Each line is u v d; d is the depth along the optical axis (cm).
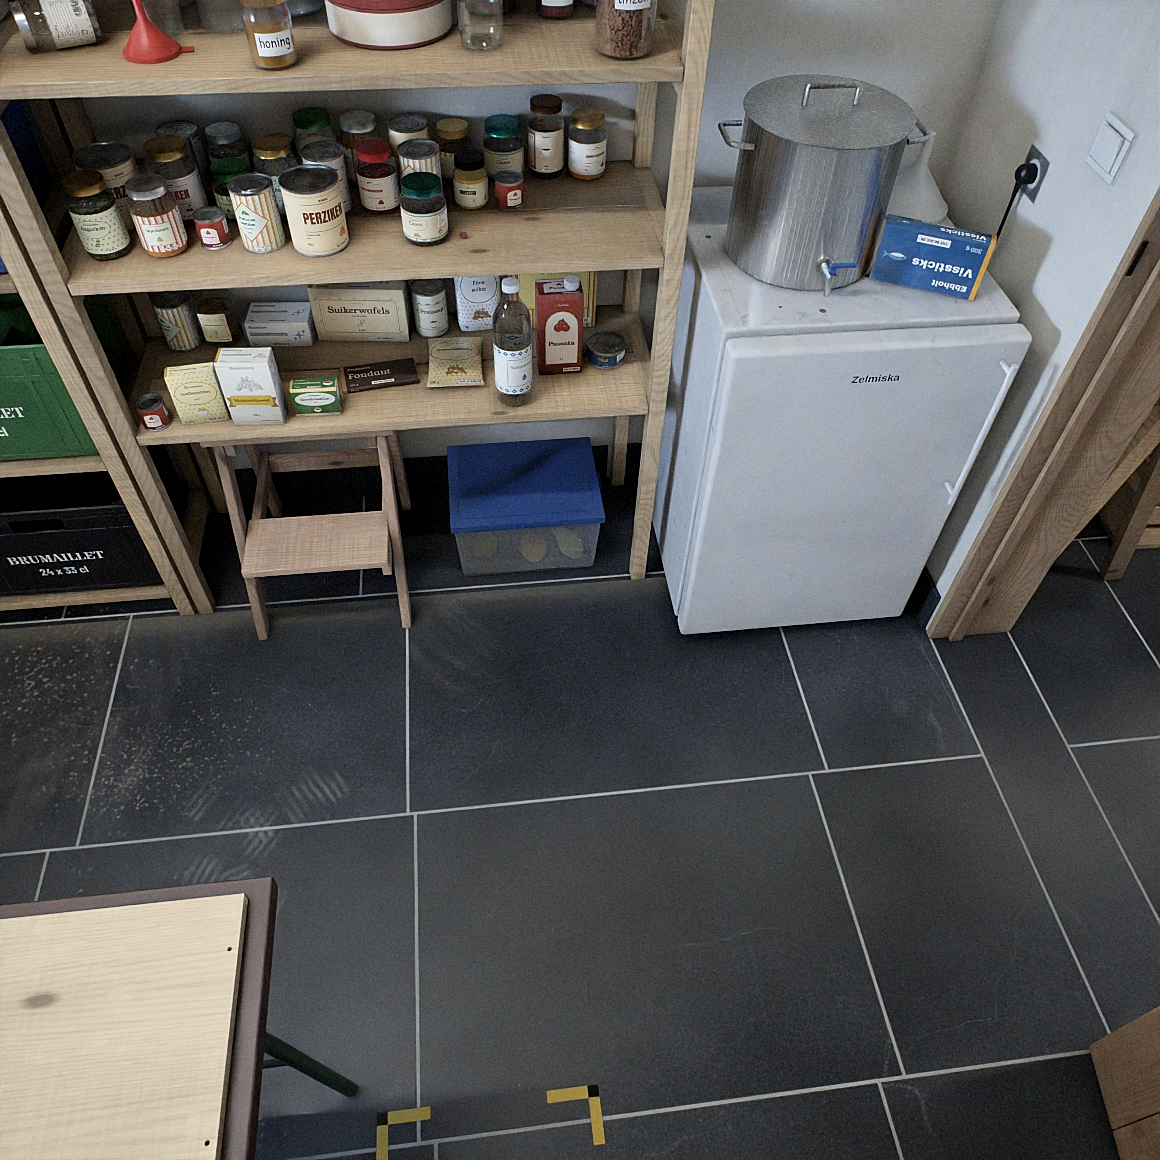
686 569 204.7
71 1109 87.5
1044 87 164.3
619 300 214.4
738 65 177.4
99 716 204.2
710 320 167.7
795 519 190.3
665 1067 161.6
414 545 239.4
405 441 239.0
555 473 228.4
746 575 202.6
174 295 193.8
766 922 178.4
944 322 164.1
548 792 195.1
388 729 203.9
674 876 183.9
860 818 193.0
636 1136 154.7
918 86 184.7
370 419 186.0
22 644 216.2
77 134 168.6
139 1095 88.4
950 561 211.4
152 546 203.7
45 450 182.8
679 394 197.8
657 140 186.7
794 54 177.1
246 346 200.5
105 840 185.8
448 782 196.0
